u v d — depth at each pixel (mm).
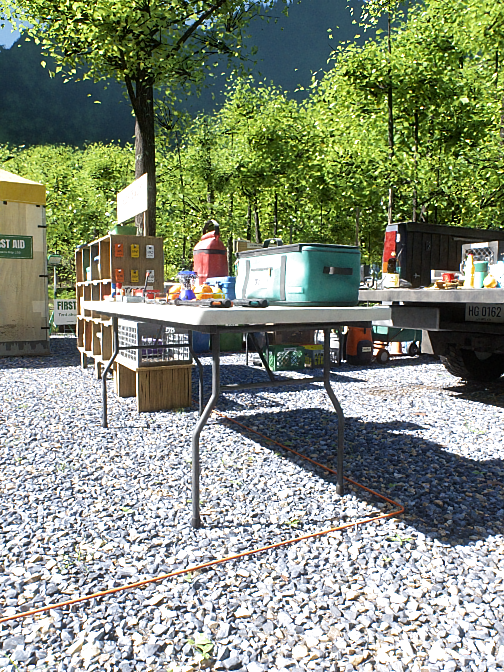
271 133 29761
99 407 3491
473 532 1670
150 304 2035
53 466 2267
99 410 3393
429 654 1107
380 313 1749
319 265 1731
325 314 1636
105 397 2924
